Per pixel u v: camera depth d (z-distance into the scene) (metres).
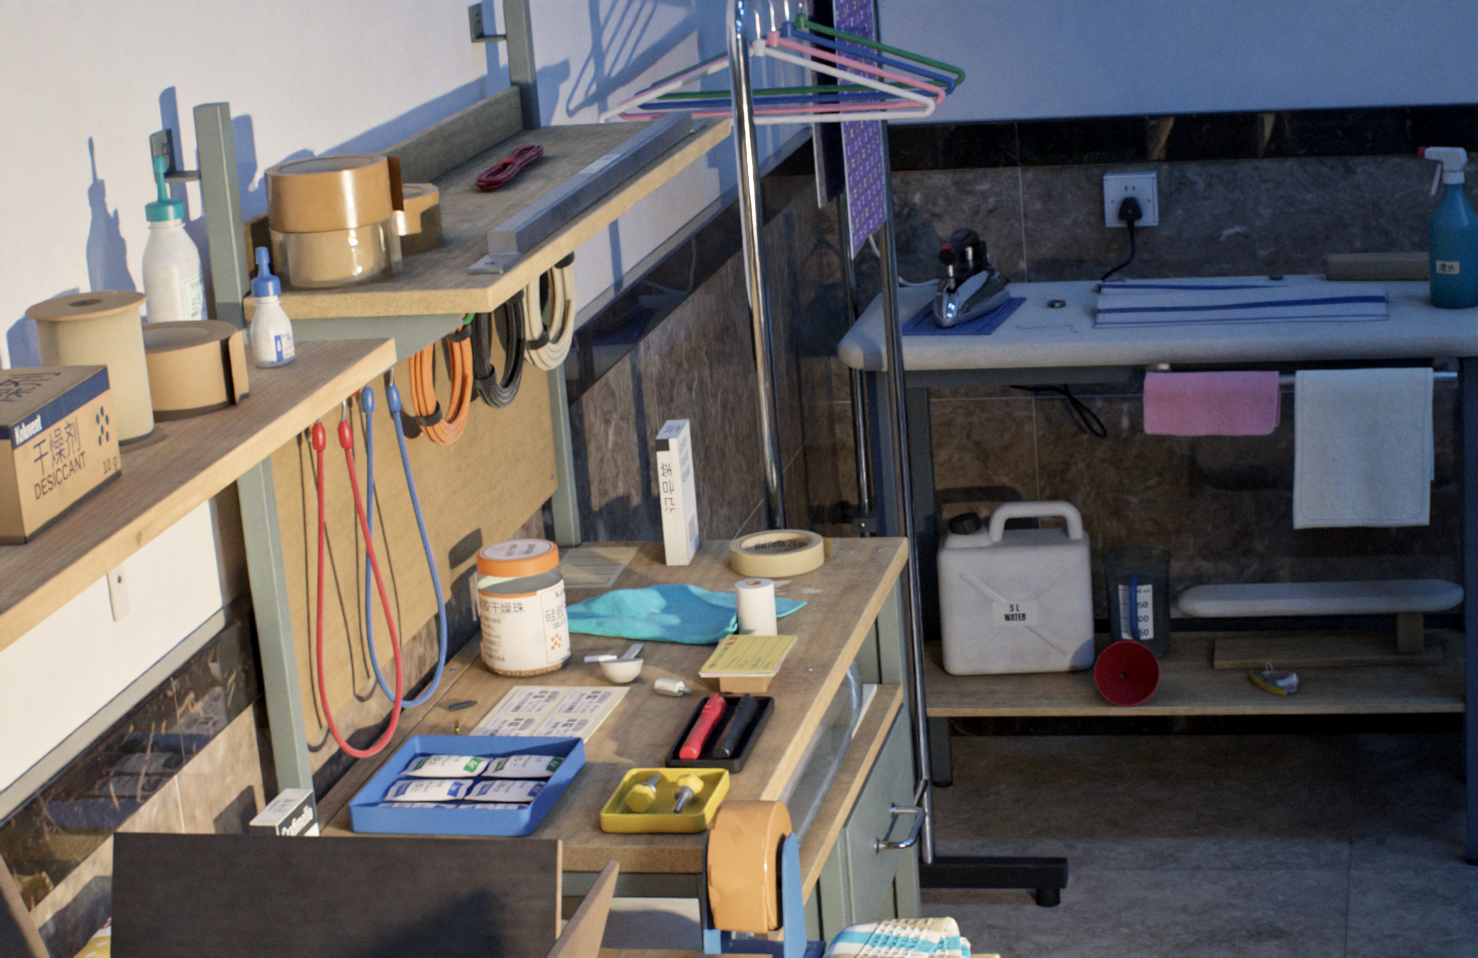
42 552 1.769
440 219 2.569
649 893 2.480
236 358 2.120
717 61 3.521
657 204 3.994
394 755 2.652
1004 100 4.888
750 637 2.905
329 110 2.785
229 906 1.520
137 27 2.358
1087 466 5.010
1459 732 4.995
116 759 2.228
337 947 1.503
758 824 2.331
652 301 3.839
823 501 4.960
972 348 4.347
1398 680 4.504
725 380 4.278
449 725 2.798
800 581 3.160
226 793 2.462
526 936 1.482
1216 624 5.032
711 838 2.331
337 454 2.656
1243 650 4.661
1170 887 4.469
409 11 3.013
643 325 3.792
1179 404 4.260
